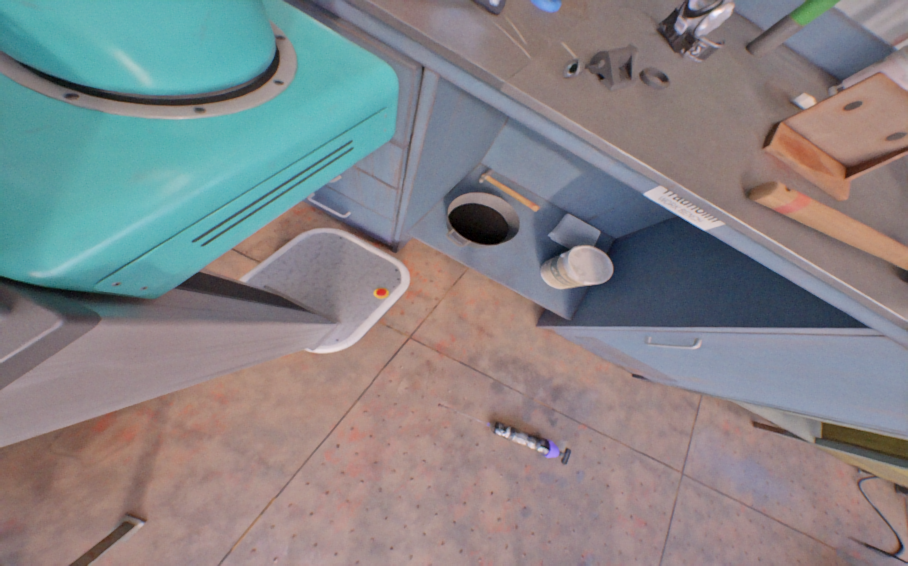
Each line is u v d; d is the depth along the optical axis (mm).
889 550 1244
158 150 126
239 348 275
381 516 828
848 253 314
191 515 729
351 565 775
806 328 427
